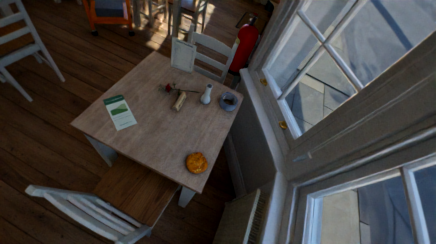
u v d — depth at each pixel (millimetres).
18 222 1090
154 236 1263
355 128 577
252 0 4019
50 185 1253
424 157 395
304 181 757
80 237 1146
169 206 1393
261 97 1141
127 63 2061
